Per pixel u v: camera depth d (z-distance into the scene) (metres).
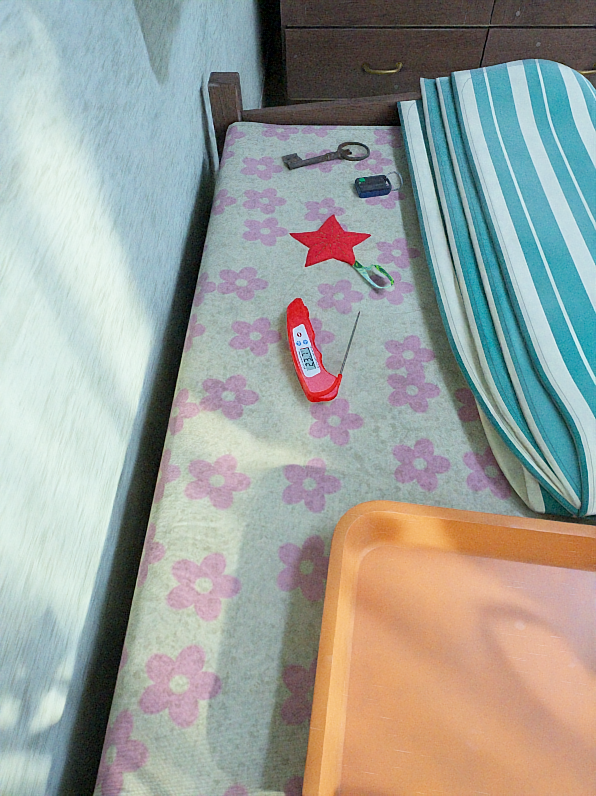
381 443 0.603
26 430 0.418
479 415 0.621
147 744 0.445
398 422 0.618
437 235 0.755
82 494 0.520
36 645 0.440
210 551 0.536
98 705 0.569
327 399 0.624
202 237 1.008
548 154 0.822
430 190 0.810
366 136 0.932
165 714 0.457
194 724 0.455
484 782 0.430
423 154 0.862
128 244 0.628
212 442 0.602
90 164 0.522
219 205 0.829
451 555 0.530
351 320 0.703
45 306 0.443
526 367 0.609
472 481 0.576
